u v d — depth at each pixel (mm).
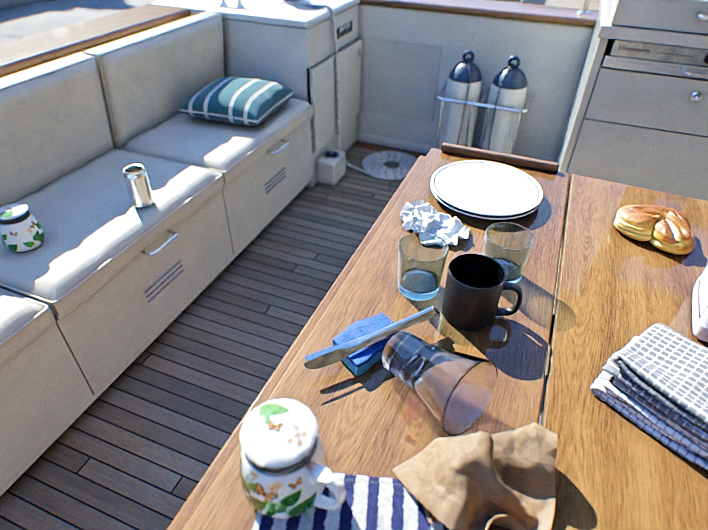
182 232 1655
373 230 1056
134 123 1910
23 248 1320
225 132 1981
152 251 1539
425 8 2448
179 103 2129
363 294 853
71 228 1431
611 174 1991
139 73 1841
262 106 1980
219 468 629
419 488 562
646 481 599
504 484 579
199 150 1845
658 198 1137
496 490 536
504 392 695
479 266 810
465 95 2414
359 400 680
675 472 609
